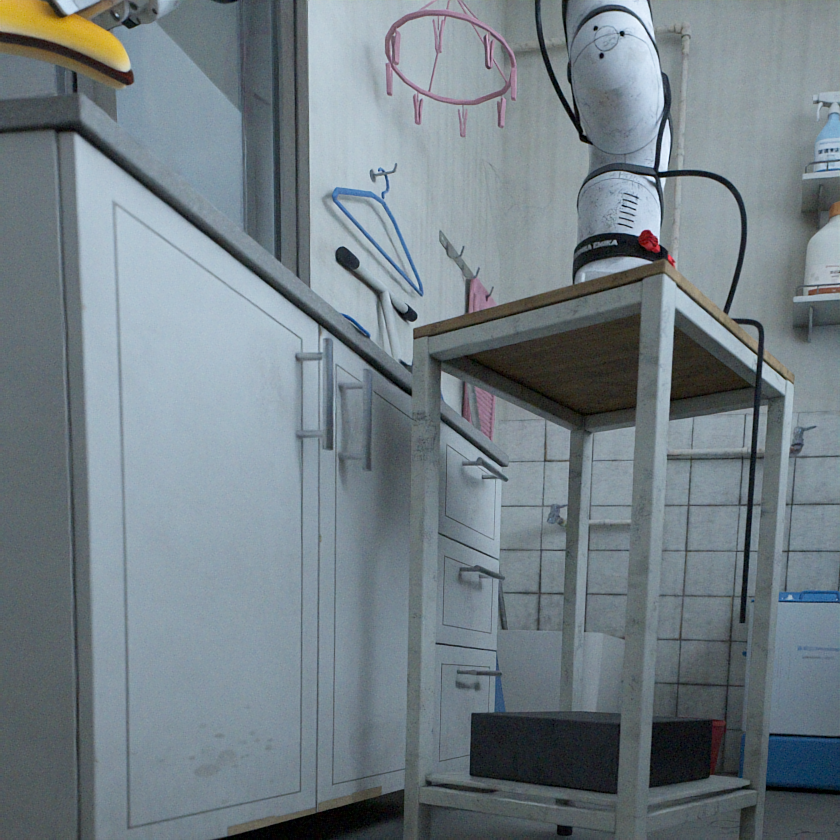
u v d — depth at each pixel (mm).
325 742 1084
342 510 1090
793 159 2402
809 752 2141
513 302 1009
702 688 2581
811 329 2380
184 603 819
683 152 2426
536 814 1036
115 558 734
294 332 968
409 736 1149
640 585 935
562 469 2610
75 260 688
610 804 990
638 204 1091
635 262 1078
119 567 739
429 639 1138
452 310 2275
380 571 1199
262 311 911
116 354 725
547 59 1095
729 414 2497
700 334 994
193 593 830
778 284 2438
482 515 1573
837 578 2473
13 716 737
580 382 1233
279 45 1525
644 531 928
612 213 1087
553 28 2505
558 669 2243
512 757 1125
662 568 2574
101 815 737
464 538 1494
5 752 742
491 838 1408
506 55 2538
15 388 708
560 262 2557
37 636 725
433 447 1113
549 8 2502
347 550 1108
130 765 765
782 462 1204
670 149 1192
